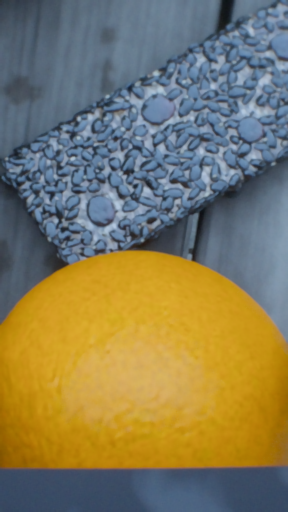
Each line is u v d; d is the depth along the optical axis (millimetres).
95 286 130
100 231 178
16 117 197
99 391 115
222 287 138
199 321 124
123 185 178
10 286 193
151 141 180
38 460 116
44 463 116
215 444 115
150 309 124
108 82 198
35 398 119
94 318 123
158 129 180
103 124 179
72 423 114
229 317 129
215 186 178
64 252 177
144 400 114
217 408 117
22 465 119
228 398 118
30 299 136
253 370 124
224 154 179
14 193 196
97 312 123
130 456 112
